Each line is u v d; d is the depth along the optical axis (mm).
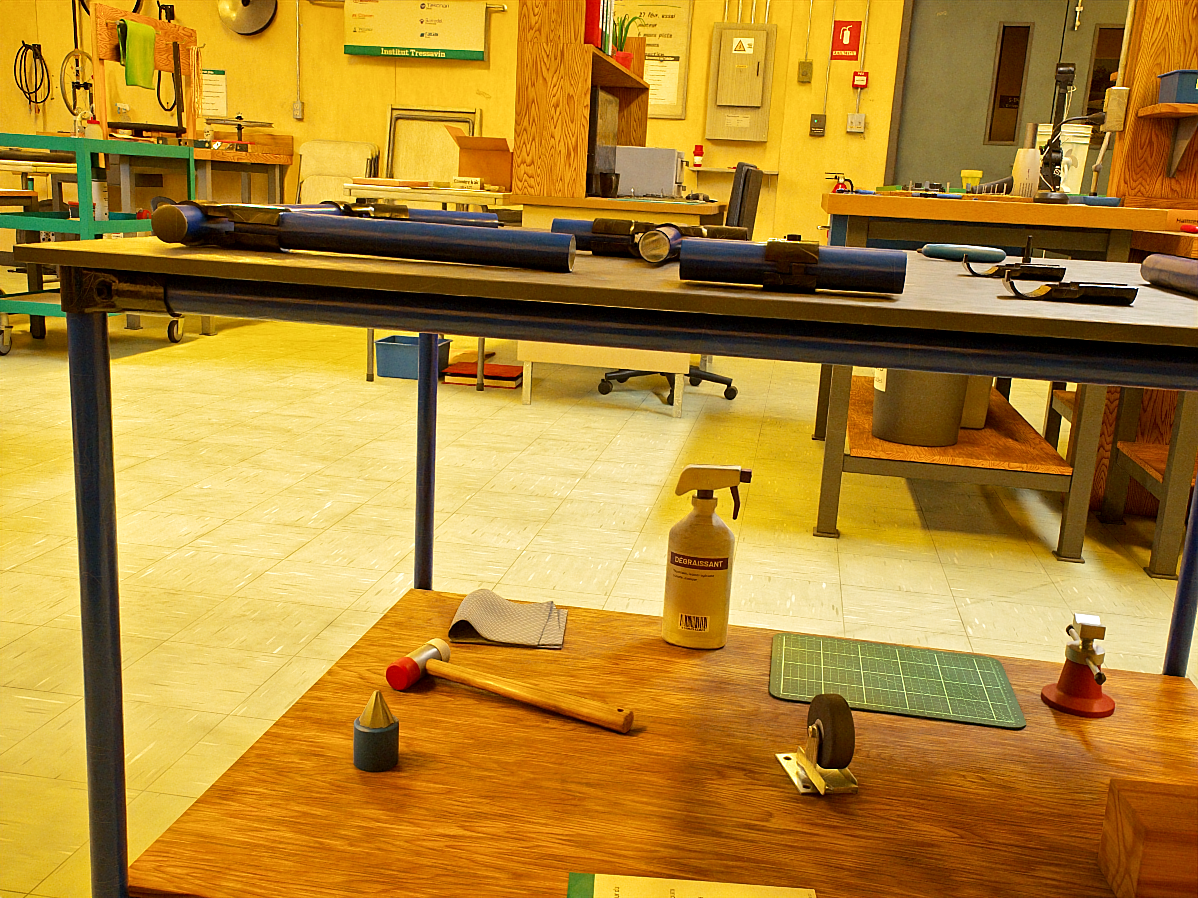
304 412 3915
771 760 1271
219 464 3181
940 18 6928
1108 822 1086
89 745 933
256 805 1127
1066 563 2718
